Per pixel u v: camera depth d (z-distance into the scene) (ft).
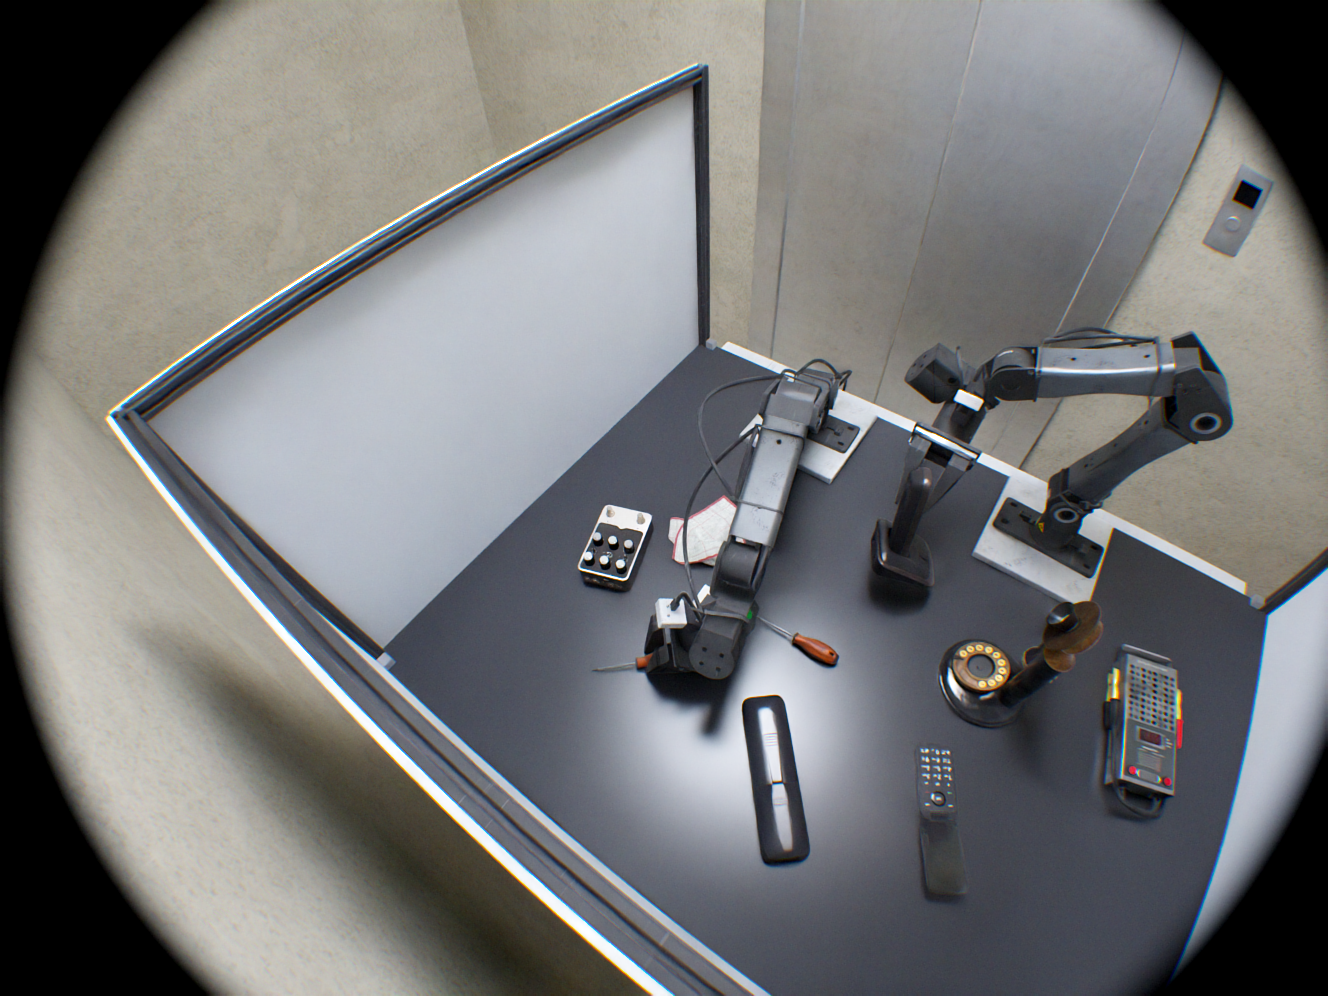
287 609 1.215
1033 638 3.079
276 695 3.001
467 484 3.164
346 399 2.323
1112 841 2.463
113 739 1.185
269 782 1.857
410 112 6.569
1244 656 2.922
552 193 2.698
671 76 2.938
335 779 2.554
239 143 5.248
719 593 2.639
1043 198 4.304
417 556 3.097
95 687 1.306
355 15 5.471
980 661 2.916
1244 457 4.584
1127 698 2.719
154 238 5.014
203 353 1.738
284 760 2.193
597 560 3.322
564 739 2.879
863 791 2.684
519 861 0.918
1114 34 3.245
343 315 2.143
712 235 6.638
